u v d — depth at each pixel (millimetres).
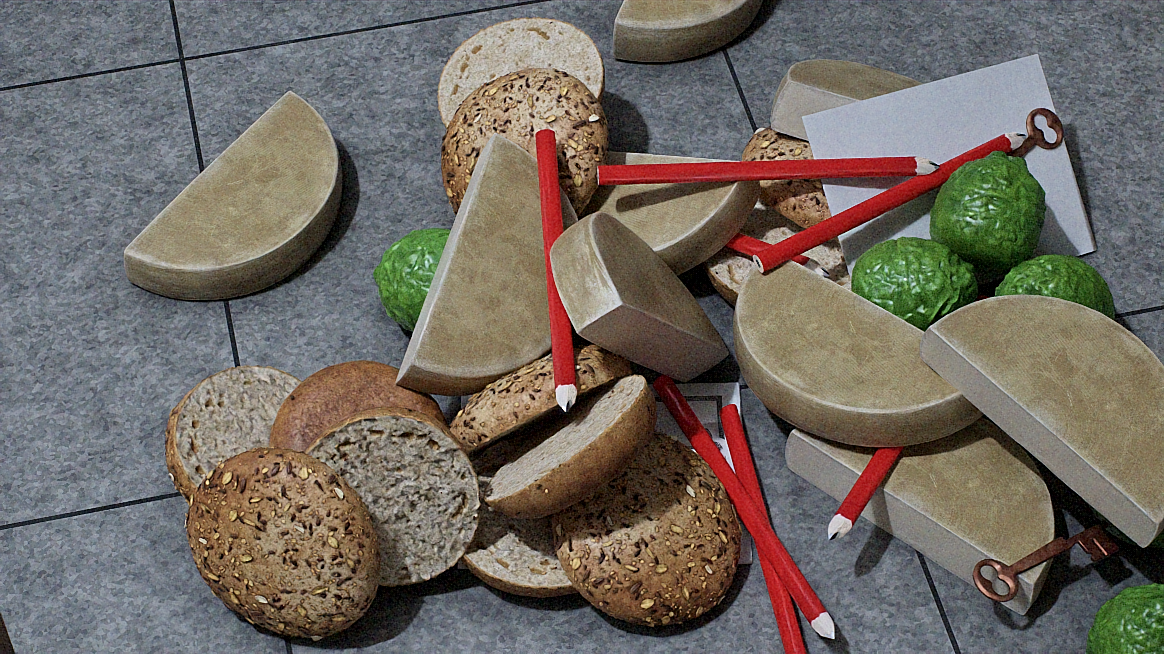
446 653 1107
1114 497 1075
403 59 1355
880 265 1174
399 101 1334
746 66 1350
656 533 1101
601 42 1363
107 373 1213
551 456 1085
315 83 1343
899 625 1115
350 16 1378
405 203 1285
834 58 1354
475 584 1131
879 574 1133
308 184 1256
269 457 1075
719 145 1311
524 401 1103
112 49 1362
